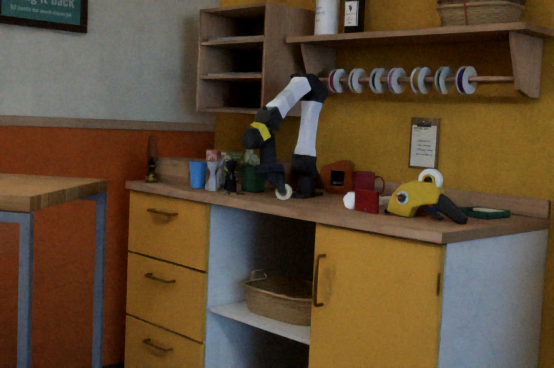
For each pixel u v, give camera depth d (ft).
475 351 7.039
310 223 10.059
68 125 9.968
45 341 10.043
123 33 10.453
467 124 8.542
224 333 9.153
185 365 9.156
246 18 10.795
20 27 9.411
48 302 10.022
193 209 8.977
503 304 7.334
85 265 10.364
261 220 9.418
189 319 9.079
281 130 10.696
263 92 9.555
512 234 7.334
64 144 9.977
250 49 10.714
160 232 9.469
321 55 9.726
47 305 10.016
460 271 6.725
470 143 8.520
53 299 10.070
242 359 9.405
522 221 7.512
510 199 8.110
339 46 9.701
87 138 10.208
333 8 9.437
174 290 9.284
